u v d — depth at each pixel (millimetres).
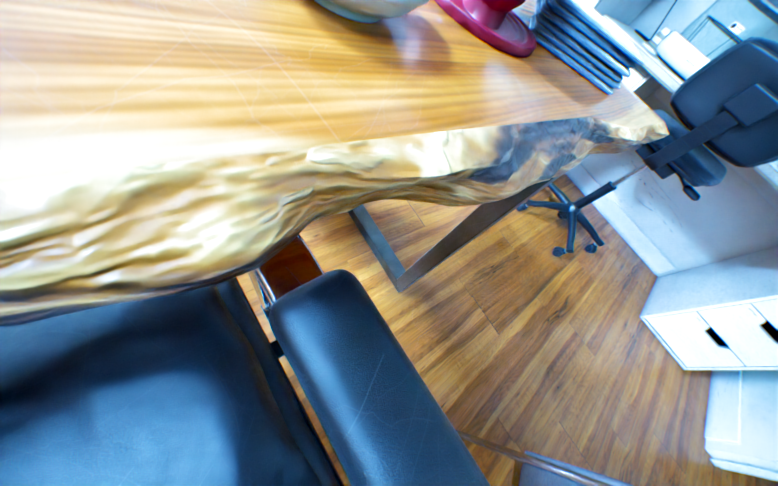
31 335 211
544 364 1026
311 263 182
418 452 118
